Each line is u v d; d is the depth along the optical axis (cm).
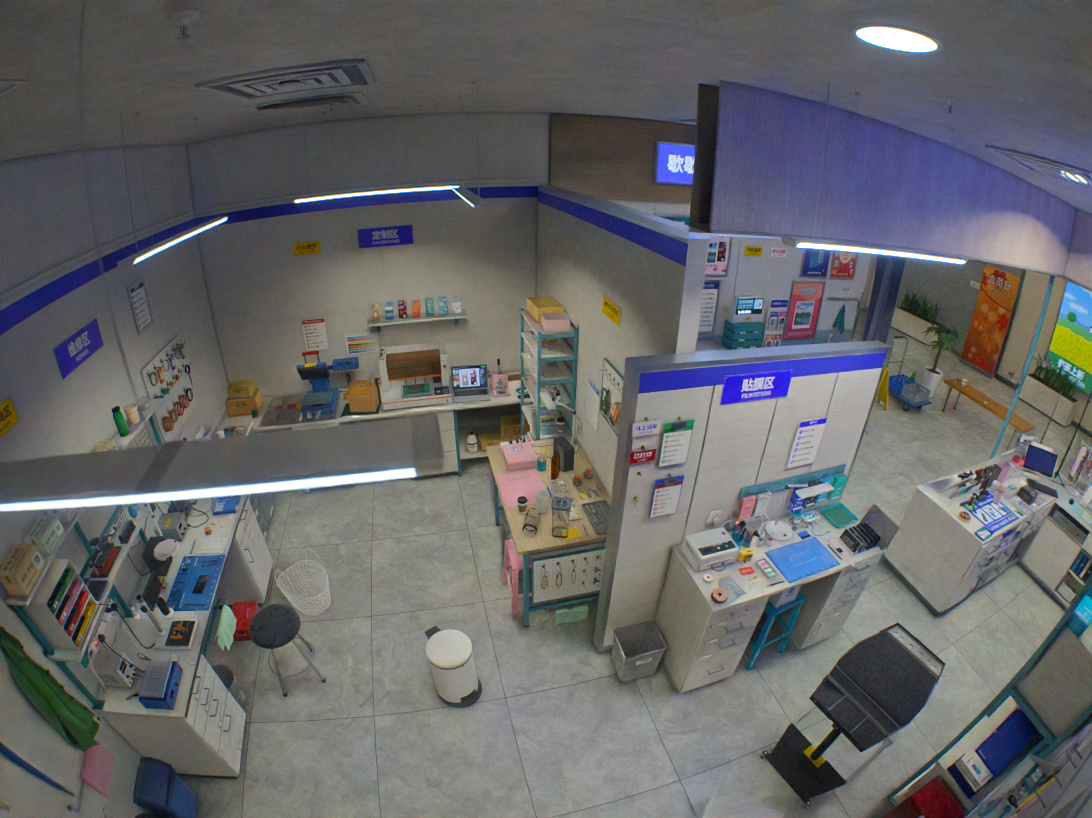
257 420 412.0
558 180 425.4
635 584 281.1
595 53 142.7
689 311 217.8
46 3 32.4
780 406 245.1
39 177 154.7
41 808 90.2
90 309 214.1
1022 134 111.9
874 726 176.7
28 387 159.1
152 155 274.2
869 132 194.0
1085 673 100.8
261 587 318.7
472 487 463.0
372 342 455.6
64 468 36.9
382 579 358.8
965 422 575.3
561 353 374.9
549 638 317.6
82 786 120.5
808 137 189.6
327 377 440.4
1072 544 273.9
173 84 116.1
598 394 334.4
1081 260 267.0
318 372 421.4
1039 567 307.4
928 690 186.7
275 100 200.3
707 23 89.4
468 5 89.9
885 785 200.1
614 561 266.6
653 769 233.3
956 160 212.0
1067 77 47.8
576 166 422.9
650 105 296.0
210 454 40.7
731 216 199.9
